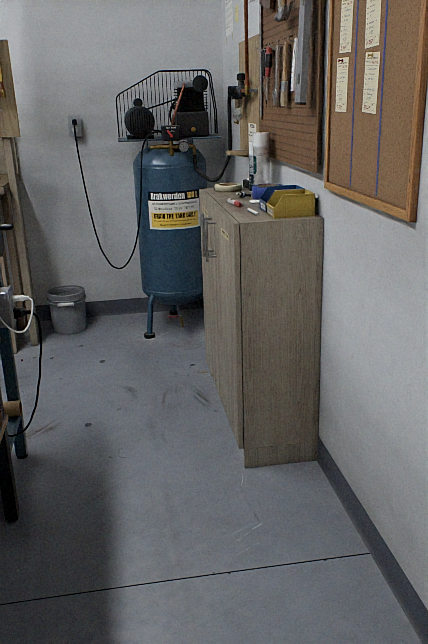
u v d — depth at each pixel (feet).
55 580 5.912
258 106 9.070
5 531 6.612
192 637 5.240
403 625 5.296
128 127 10.739
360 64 5.364
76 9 11.277
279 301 6.946
